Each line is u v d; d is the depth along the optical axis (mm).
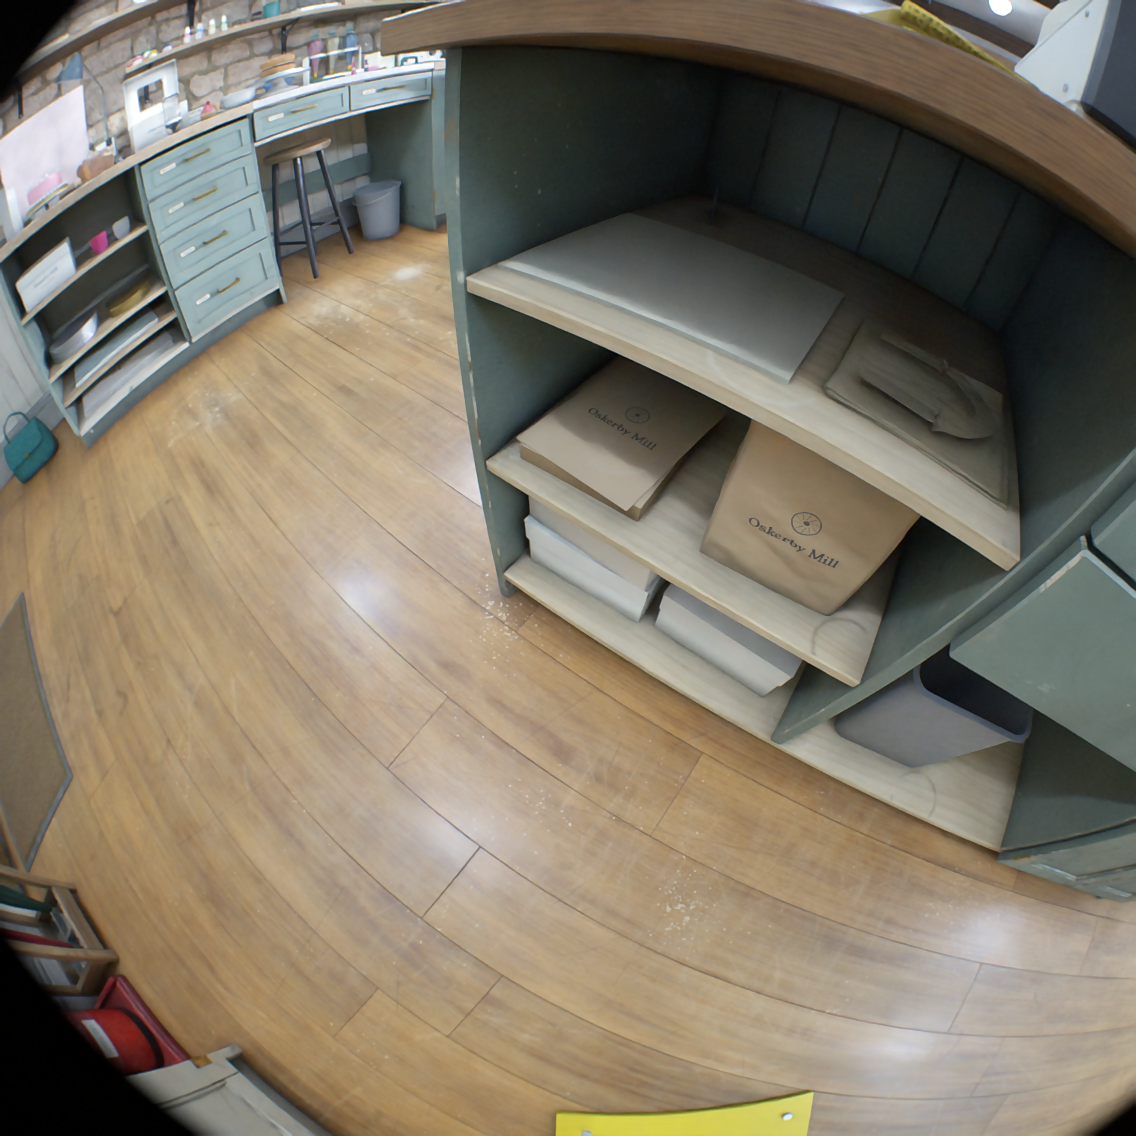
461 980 476
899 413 364
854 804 750
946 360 458
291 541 910
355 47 1284
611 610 835
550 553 814
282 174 1480
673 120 515
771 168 608
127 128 597
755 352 376
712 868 664
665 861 666
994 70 95
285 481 1002
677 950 565
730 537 528
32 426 712
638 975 530
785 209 647
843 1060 401
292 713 696
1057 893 581
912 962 534
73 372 825
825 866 673
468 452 1137
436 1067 344
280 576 855
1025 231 452
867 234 604
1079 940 477
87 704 515
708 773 771
